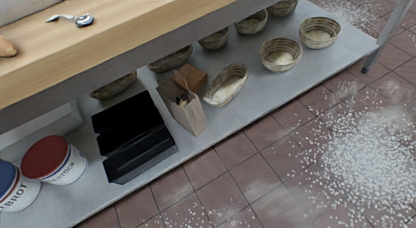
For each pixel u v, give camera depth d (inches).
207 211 41.16
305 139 46.25
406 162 40.91
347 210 38.00
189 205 42.22
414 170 39.97
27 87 15.45
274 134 47.90
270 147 46.38
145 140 38.18
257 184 42.58
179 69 47.28
